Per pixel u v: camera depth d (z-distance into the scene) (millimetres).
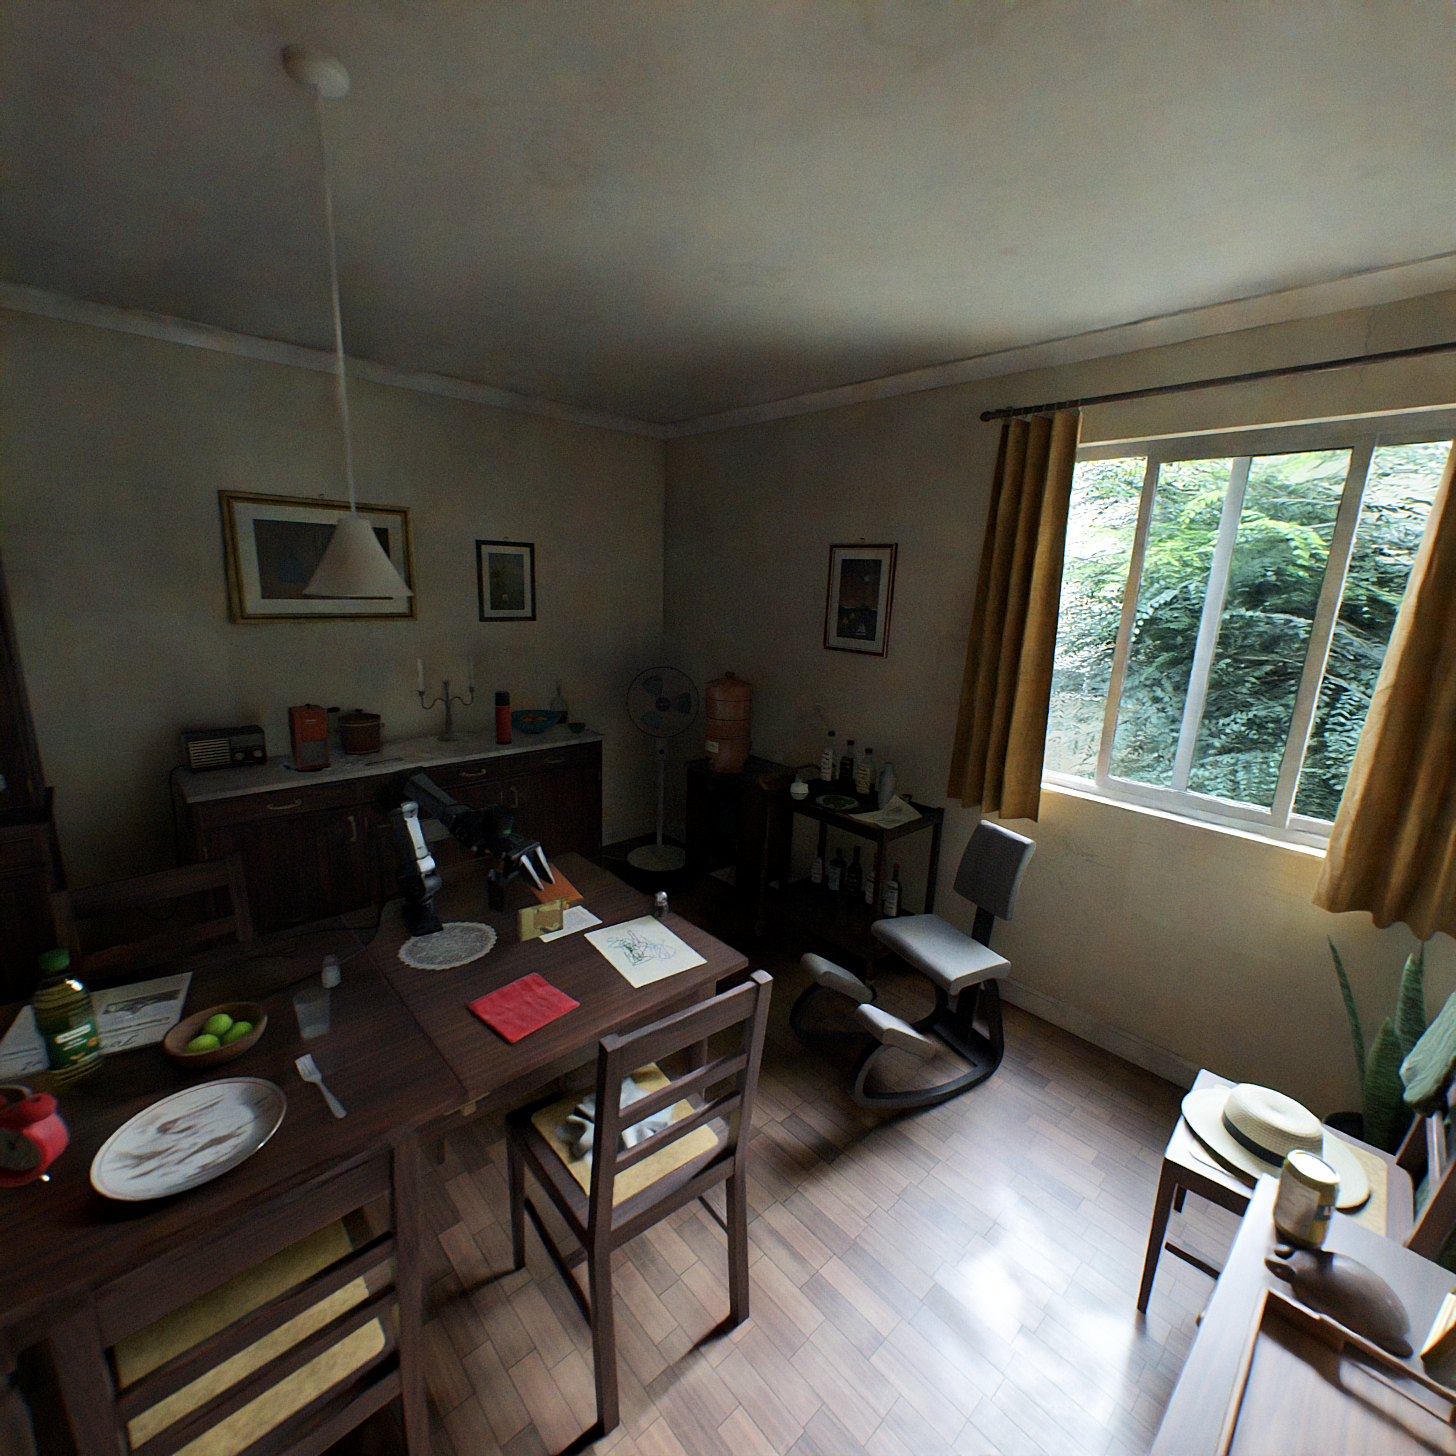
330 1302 1233
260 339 2768
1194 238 1720
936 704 3054
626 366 2971
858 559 3254
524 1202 1709
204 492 2791
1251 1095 1684
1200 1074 1902
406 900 1902
